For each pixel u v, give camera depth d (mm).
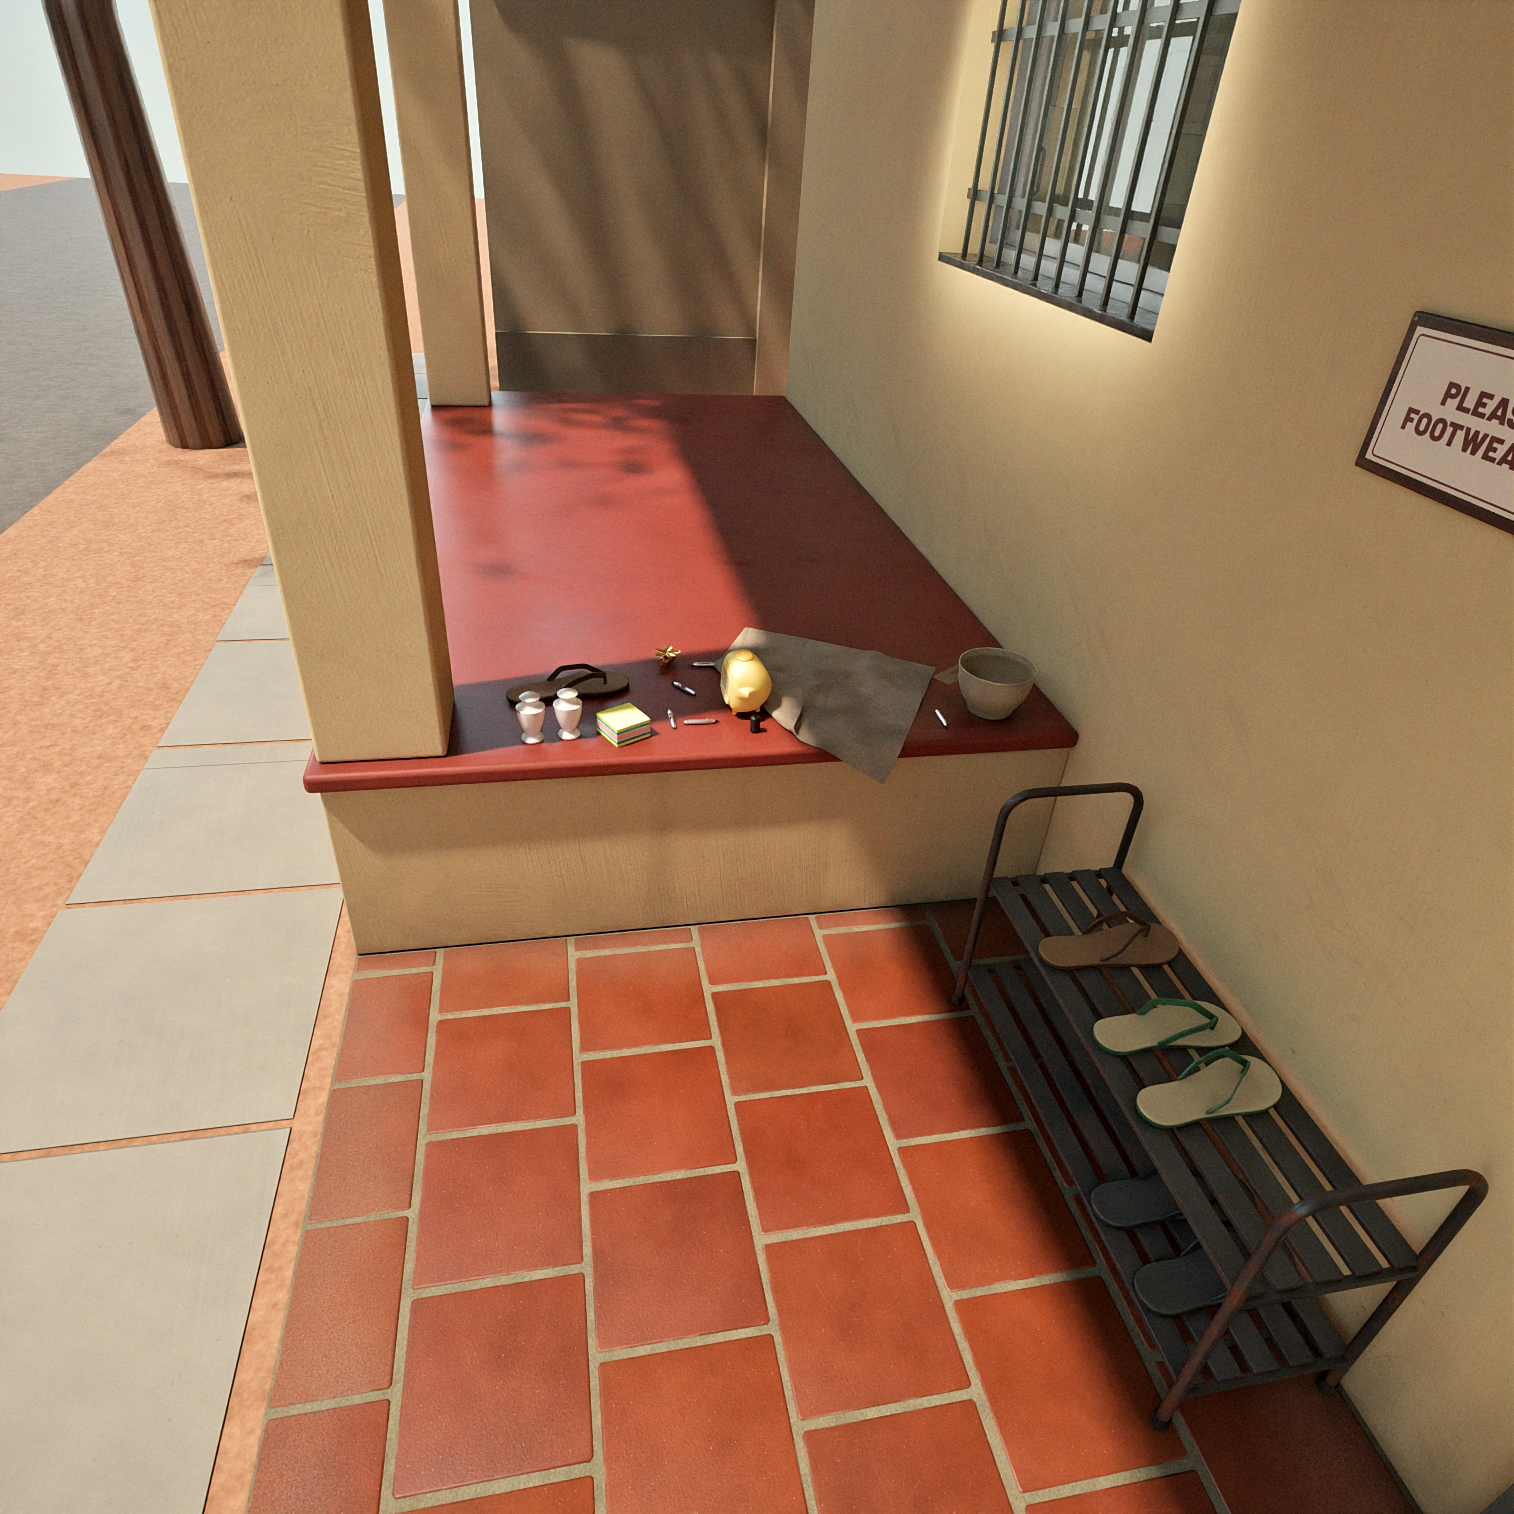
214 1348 1368
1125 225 1868
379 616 1640
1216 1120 1395
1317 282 1348
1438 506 1184
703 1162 1656
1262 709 1500
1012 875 2246
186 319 4393
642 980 1993
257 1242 1496
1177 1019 1536
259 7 1191
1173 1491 1292
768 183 5182
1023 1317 1471
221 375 4641
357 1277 1461
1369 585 1291
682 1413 1335
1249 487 1501
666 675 2128
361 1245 1502
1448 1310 1233
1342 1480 1315
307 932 2049
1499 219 1089
